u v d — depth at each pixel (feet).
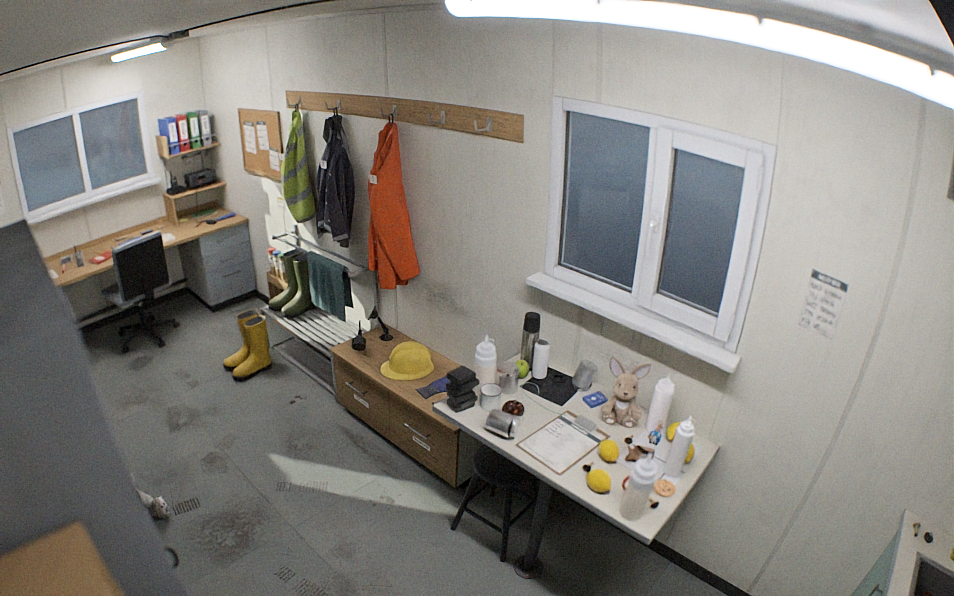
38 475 2.903
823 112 4.002
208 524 8.901
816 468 5.216
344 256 11.855
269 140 12.533
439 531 8.663
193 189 14.993
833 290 4.558
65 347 2.804
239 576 7.966
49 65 9.892
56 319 2.800
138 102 13.467
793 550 5.677
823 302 4.701
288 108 11.526
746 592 6.460
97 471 3.181
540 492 6.994
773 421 5.625
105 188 13.795
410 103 8.670
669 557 7.544
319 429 11.032
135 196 14.493
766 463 5.832
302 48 10.366
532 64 6.689
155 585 3.787
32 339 2.653
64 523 3.116
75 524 3.043
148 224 15.025
